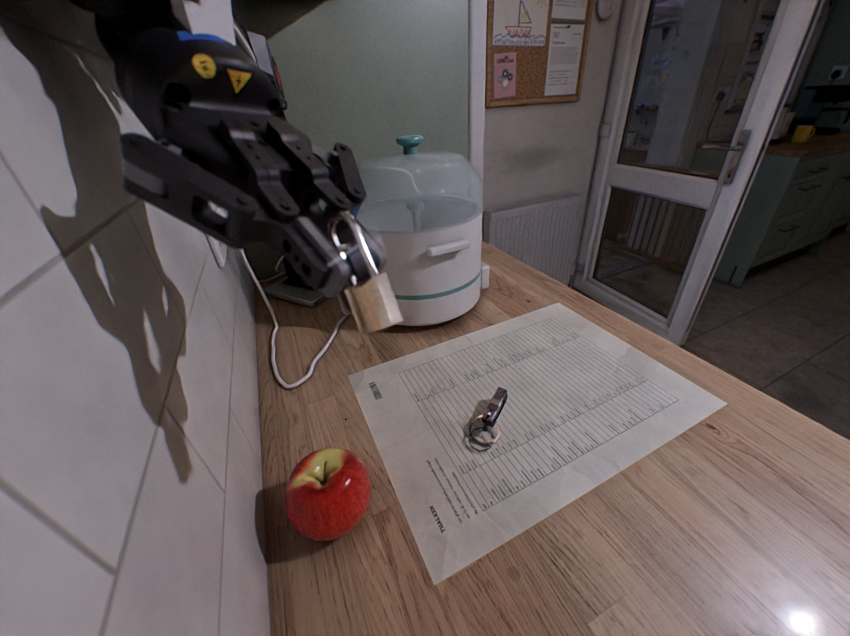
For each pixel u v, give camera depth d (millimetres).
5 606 86
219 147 166
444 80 798
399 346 569
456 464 377
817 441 369
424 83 783
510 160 1804
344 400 472
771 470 345
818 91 2336
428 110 814
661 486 340
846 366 1668
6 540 92
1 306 113
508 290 708
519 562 293
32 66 168
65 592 105
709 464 356
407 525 326
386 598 277
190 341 284
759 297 2256
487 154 1732
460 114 851
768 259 2361
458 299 582
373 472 376
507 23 1468
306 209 200
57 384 128
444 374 503
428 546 309
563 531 312
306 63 674
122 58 171
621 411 424
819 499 317
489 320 617
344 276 160
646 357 505
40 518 104
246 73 182
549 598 270
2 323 111
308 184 189
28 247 133
